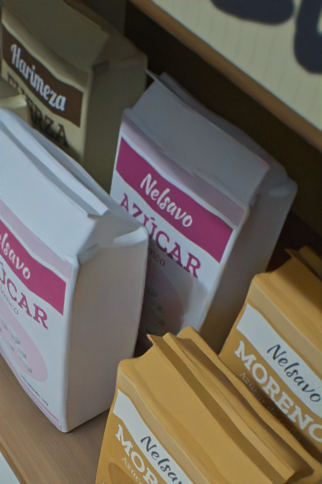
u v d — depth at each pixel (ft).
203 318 1.228
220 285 1.156
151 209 1.178
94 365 1.198
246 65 0.243
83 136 1.302
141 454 0.948
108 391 1.343
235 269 1.156
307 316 0.945
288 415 1.058
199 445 0.812
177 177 1.084
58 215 0.916
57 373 1.160
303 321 0.945
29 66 1.324
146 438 0.910
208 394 0.798
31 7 1.263
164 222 1.164
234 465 0.778
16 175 0.957
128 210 1.247
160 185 1.128
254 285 0.991
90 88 1.210
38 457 1.340
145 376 0.864
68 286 0.941
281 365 1.023
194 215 1.088
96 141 1.337
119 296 1.062
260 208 1.055
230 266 1.123
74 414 1.327
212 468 0.795
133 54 1.229
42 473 1.320
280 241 1.782
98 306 1.052
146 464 0.946
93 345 1.135
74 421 1.349
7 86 1.095
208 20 0.249
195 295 1.203
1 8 1.458
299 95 0.228
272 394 1.073
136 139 1.129
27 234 0.954
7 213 0.982
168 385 0.838
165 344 0.836
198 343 0.906
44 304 1.030
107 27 1.172
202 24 0.253
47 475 1.318
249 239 1.113
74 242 0.900
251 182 0.988
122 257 0.977
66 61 1.217
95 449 1.361
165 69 2.124
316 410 0.995
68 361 1.116
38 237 0.933
